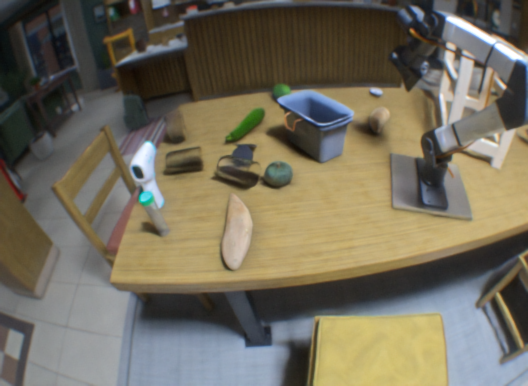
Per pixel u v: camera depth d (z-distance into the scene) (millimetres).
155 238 588
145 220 634
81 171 824
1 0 1870
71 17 3402
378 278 1247
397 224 560
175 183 732
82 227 815
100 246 910
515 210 531
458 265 1211
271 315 1166
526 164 670
